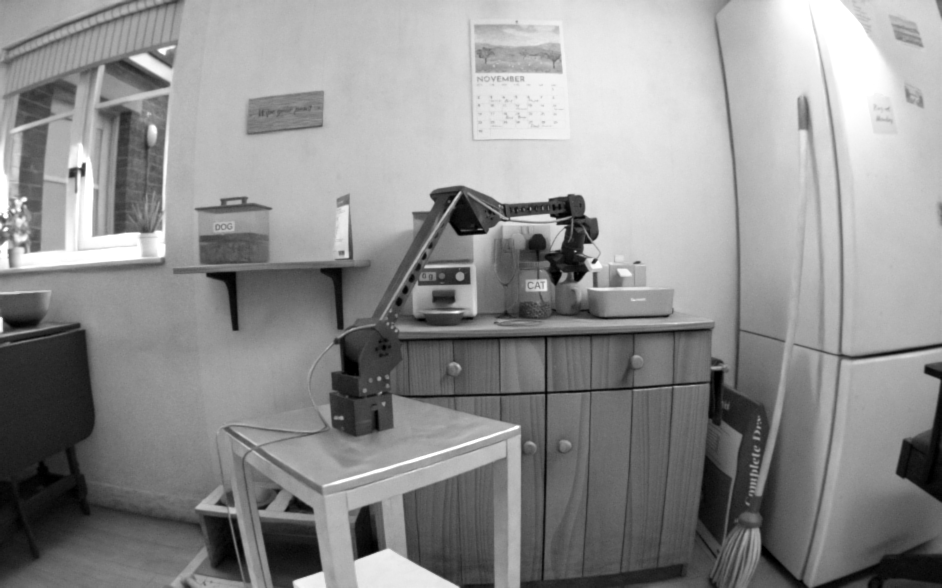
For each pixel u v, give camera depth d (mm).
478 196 1173
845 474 1085
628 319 1410
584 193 1699
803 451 1258
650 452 1334
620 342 1317
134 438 1733
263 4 1651
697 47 1672
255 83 1668
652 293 1417
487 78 1672
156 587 1260
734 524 1369
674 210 1704
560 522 1342
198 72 1662
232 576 1403
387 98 1677
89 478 1742
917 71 1028
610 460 1334
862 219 1050
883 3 1017
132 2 1679
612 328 1303
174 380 1721
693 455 1336
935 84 1030
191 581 1292
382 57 1668
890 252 1055
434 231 1056
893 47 1025
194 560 1466
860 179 1045
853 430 1079
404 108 1679
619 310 1423
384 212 1697
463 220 1211
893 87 1031
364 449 880
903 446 1000
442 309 1481
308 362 1721
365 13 1658
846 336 1092
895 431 1081
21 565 1132
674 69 1677
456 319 1399
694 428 1332
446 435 956
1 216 1674
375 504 1335
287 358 1720
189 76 1662
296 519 1415
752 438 1361
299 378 1724
